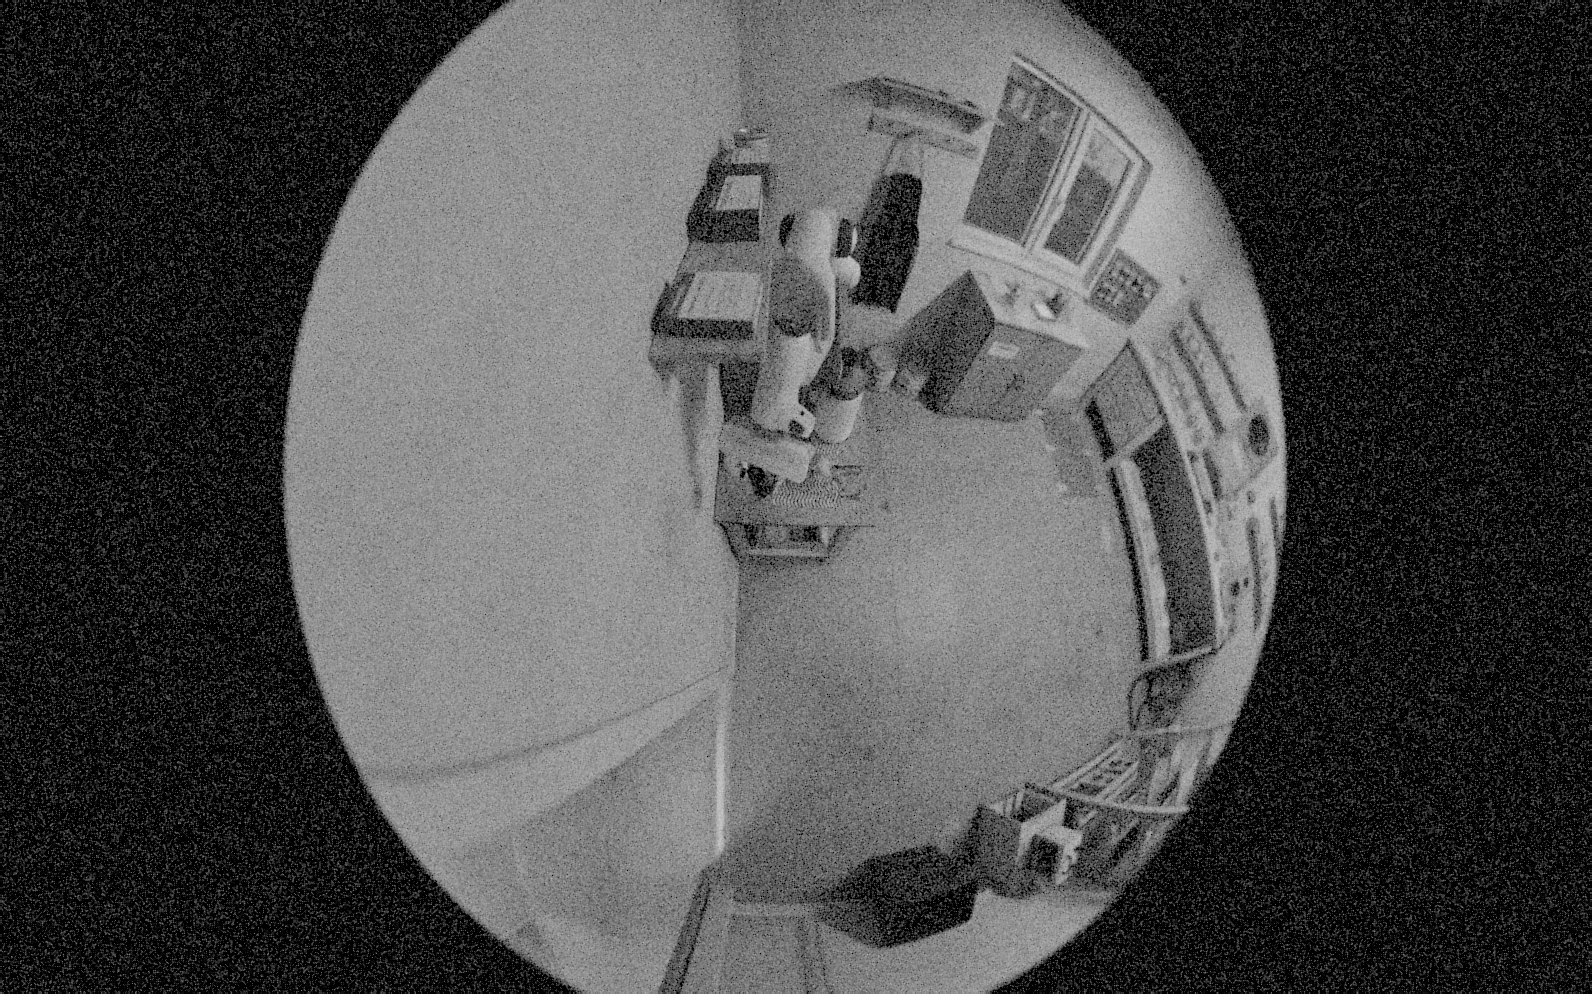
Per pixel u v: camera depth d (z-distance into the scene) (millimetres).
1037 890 533
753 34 672
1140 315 1410
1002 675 1491
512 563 196
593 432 326
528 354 207
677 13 244
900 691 1484
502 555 185
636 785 1216
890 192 1249
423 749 71
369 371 66
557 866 869
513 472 201
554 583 251
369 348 63
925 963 386
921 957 432
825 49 728
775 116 1004
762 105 959
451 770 83
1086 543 1823
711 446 1005
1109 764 997
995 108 787
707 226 568
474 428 157
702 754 1327
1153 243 922
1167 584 1415
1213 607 741
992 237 1456
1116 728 1208
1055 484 2018
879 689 1491
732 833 1148
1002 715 1391
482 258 135
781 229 752
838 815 1206
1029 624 1607
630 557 429
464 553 146
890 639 1599
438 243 94
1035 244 1390
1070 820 794
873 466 2016
